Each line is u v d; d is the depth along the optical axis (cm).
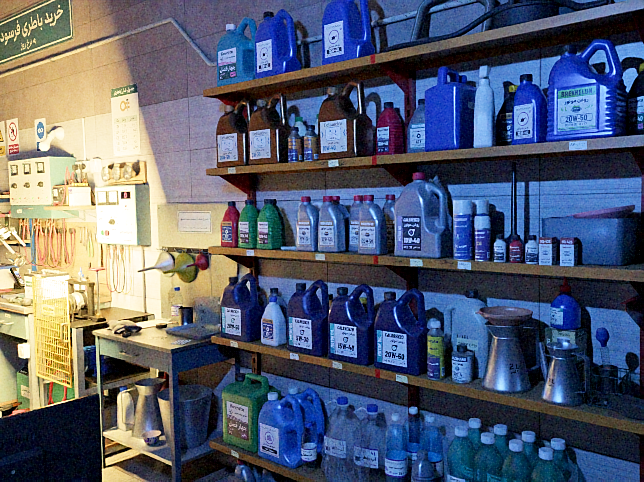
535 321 224.0
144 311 385.3
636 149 184.1
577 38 205.7
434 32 243.5
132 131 383.7
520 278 226.7
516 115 204.2
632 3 173.7
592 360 212.0
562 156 214.2
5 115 499.1
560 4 194.9
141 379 375.9
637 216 200.1
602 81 181.4
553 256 193.9
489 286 234.8
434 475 239.0
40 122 460.6
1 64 495.6
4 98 498.2
